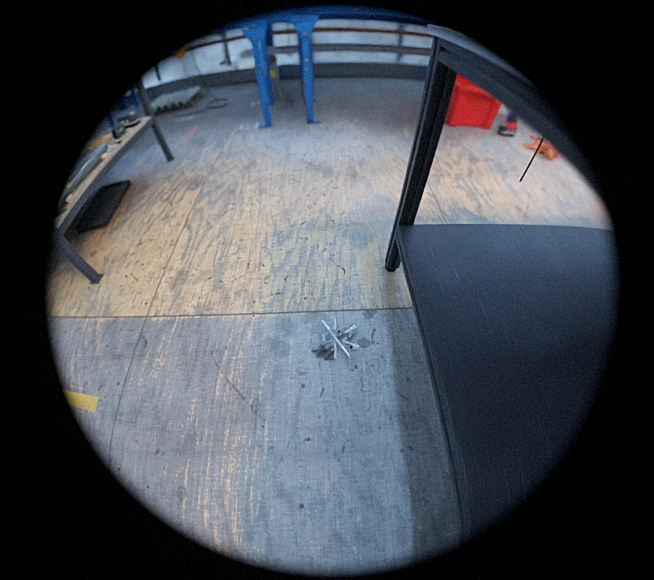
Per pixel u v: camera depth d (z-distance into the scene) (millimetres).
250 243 1035
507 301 595
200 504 541
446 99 462
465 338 543
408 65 2337
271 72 1841
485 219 1116
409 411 673
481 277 636
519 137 1668
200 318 840
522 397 466
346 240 1040
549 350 520
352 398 695
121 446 604
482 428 439
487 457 410
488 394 473
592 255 686
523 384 481
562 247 701
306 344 786
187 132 1707
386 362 752
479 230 736
